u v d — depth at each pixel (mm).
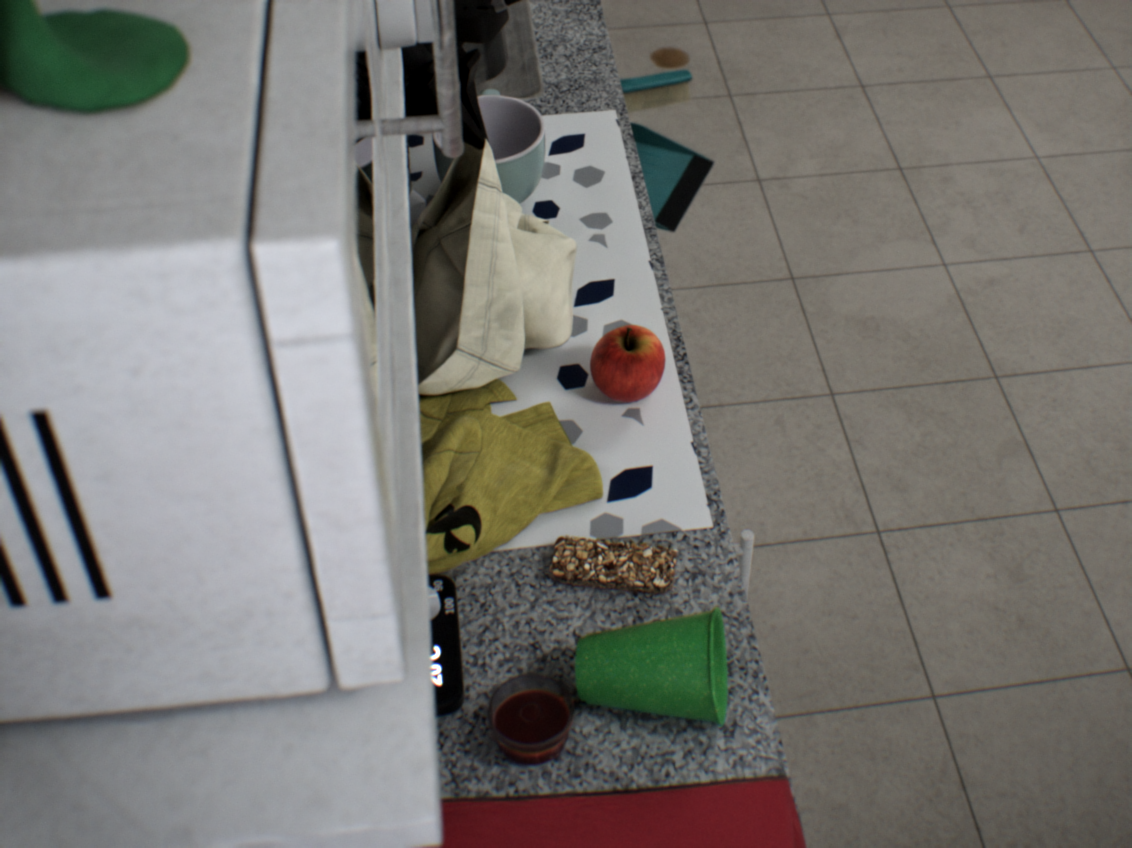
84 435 501
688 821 1034
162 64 527
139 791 589
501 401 1345
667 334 1422
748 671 1136
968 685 2138
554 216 1557
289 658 594
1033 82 3345
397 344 792
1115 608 2243
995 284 2816
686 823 1033
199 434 508
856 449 2491
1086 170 3094
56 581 545
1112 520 2376
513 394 1354
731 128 3195
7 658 570
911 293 2794
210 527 538
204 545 544
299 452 521
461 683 1107
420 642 647
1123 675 2150
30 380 482
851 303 2771
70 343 475
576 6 1884
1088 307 2768
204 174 487
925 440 2508
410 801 589
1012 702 2116
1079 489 2426
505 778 1064
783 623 2221
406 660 620
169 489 523
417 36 880
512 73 1761
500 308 1323
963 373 2632
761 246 2895
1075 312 2757
